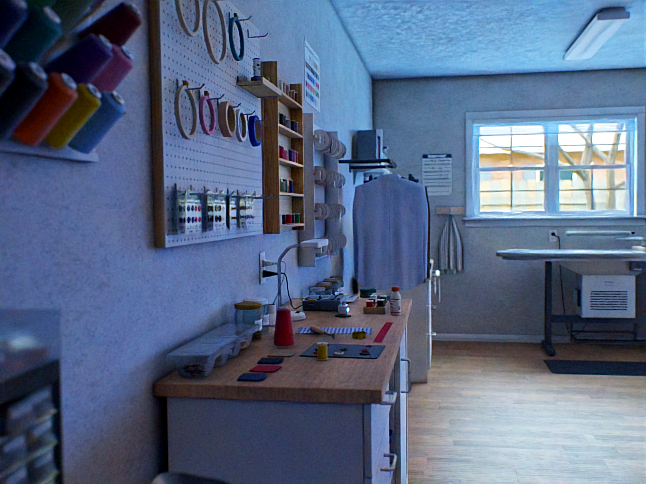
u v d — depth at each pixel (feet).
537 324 21.531
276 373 5.429
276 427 5.074
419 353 16.682
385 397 6.191
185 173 5.633
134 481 4.881
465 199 21.714
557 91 21.094
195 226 5.701
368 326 7.554
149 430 5.135
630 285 19.304
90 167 4.289
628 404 14.678
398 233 14.502
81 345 4.172
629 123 20.781
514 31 16.219
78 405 4.134
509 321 21.670
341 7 14.116
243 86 7.175
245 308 6.746
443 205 21.838
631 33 16.549
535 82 21.189
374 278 14.626
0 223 3.411
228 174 6.773
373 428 5.098
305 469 5.053
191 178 5.768
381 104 22.011
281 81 8.830
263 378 5.213
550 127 21.218
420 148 21.872
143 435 5.031
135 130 4.924
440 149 21.769
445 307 21.983
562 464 11.307
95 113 3.740
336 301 8.673
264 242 8.500
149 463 5.132
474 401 15.056
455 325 21.958
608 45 17.753
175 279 5.651
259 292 8.255
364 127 19.699
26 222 3.625
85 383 4.216
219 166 6.499
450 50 18.086
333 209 11.364
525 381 16.729
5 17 2.871
